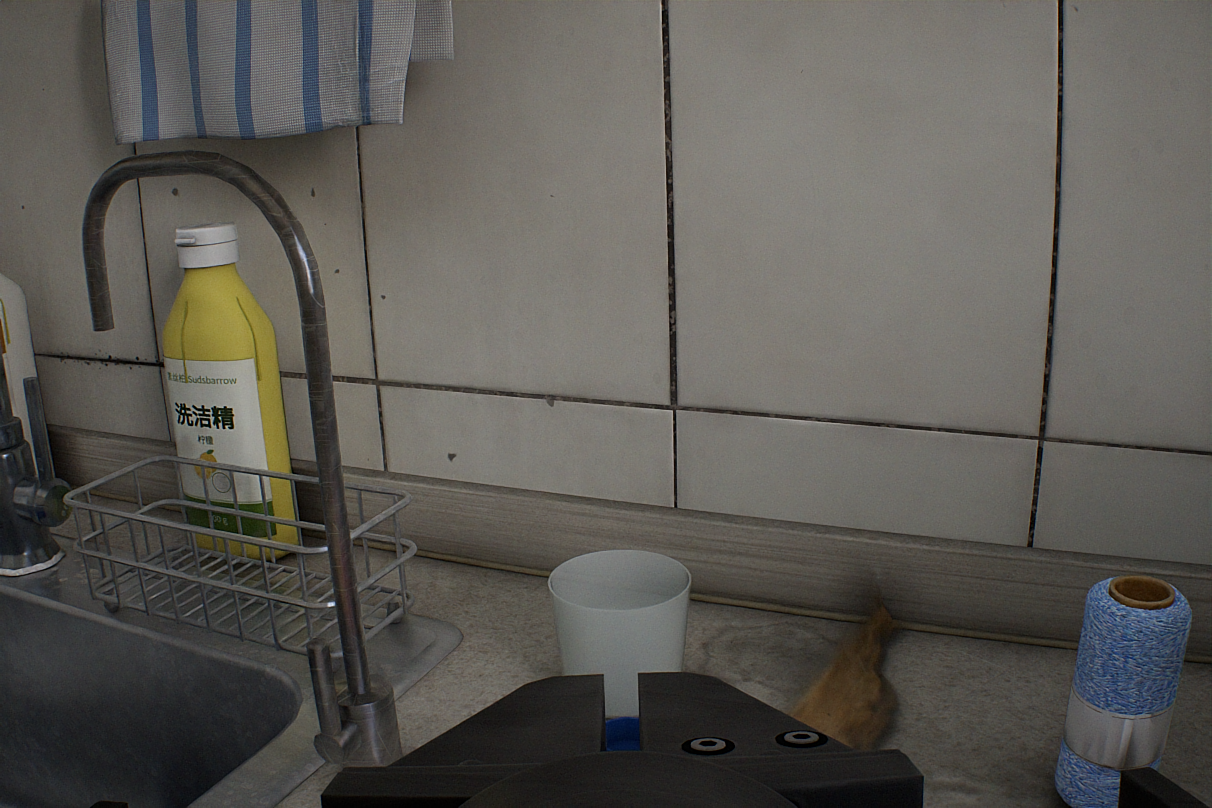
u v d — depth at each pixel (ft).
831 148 1.726
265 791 1.414
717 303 1.885
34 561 2.153
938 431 1.791
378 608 1.882
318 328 1.253
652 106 1.827
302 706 1.645
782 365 1.869
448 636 1.865
